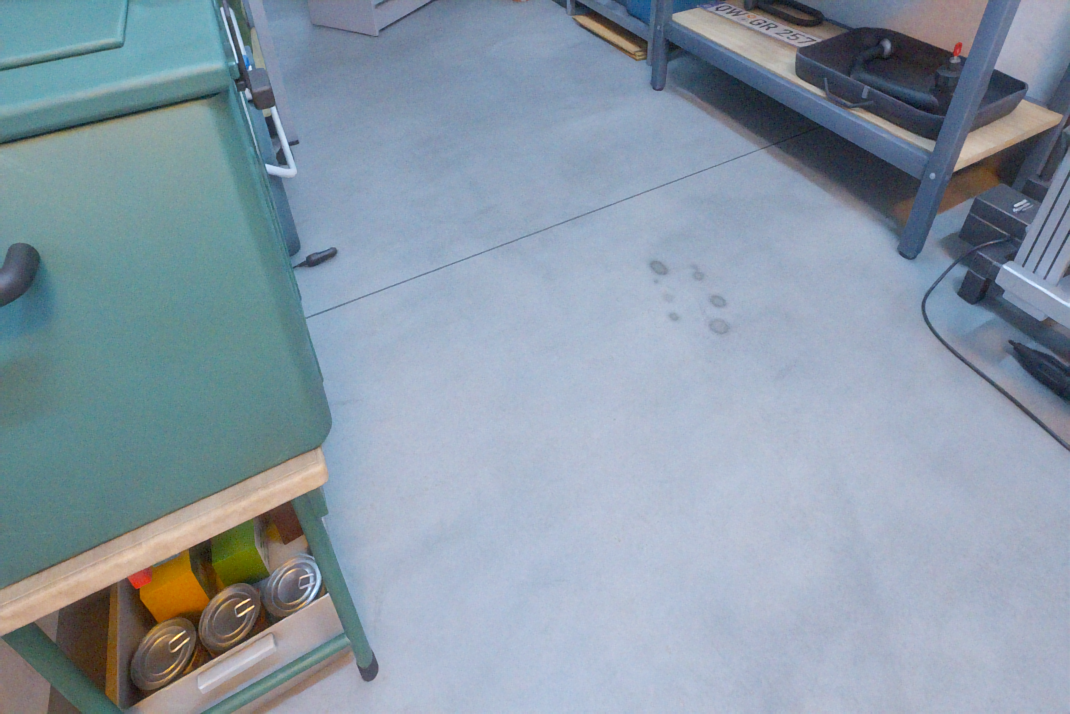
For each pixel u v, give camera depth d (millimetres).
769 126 1898
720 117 1953
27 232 323
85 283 349
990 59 1147
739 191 1637
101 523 431
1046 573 882
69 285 345
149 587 786
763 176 1688
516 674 811
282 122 1867
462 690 799
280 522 921
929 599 862
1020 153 1588
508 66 2317
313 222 1600
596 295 1353
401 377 1198
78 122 309
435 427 1108
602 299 1343
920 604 857
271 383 442
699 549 926
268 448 470
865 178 1662
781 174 1692
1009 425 1068
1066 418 1075
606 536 946
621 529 953
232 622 754
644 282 1380
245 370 427
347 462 1060
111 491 422
